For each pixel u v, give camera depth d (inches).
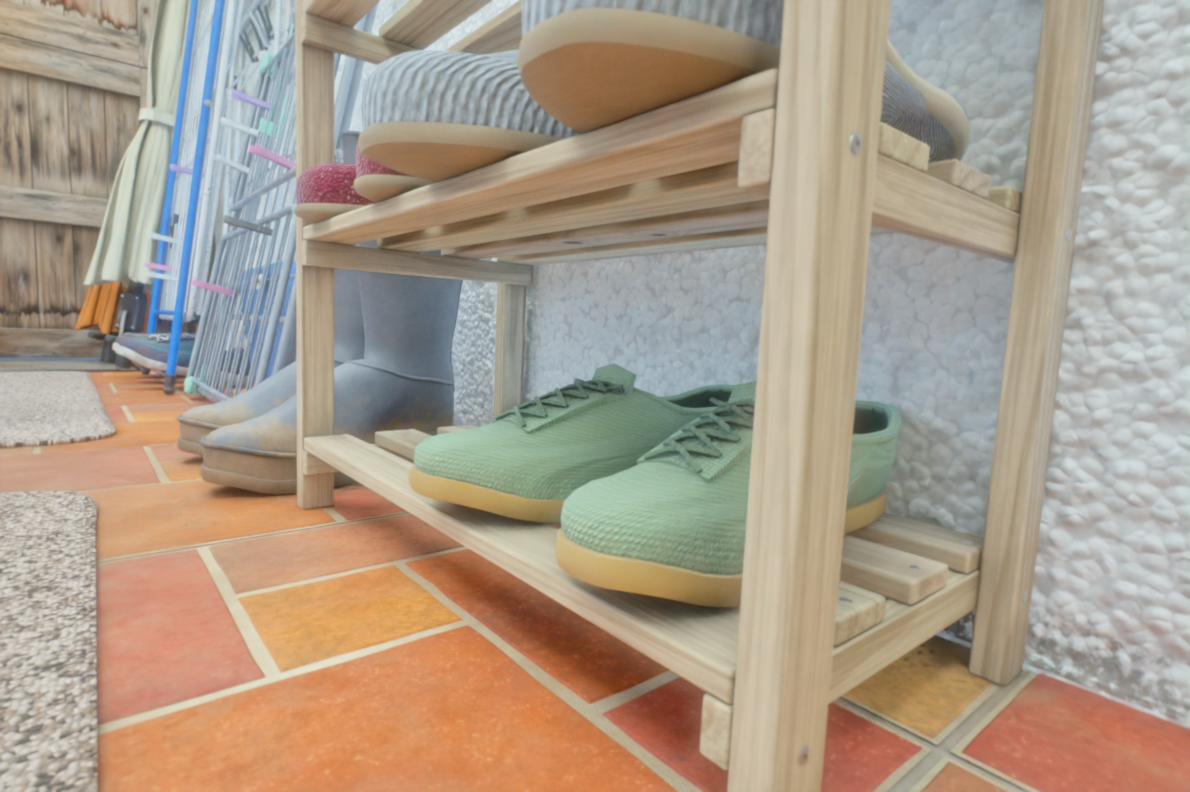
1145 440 12.43
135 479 26.43
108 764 9.85
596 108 8.97
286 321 34.36
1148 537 12.41
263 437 24.49
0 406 42.11
